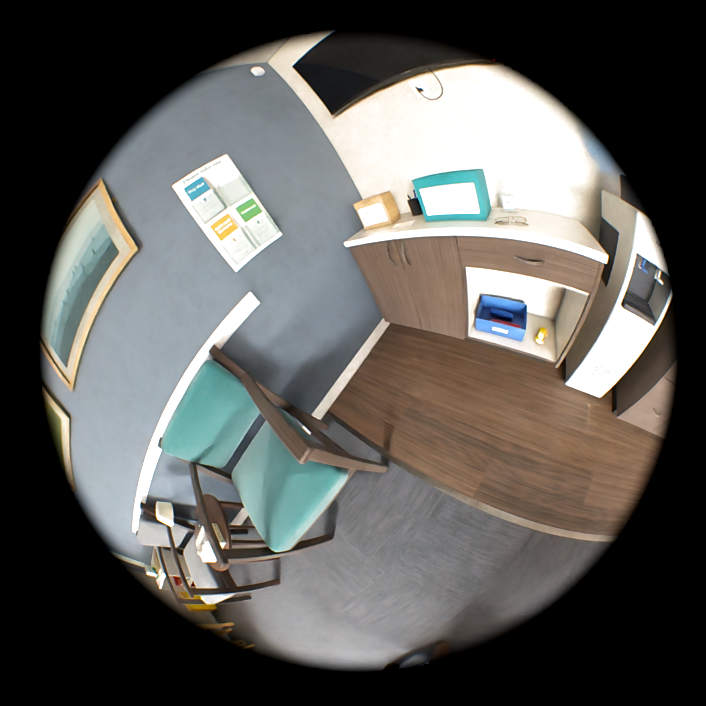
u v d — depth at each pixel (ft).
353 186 2.819
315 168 2.148
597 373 1.104
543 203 1.087
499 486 1.668
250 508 1.574
